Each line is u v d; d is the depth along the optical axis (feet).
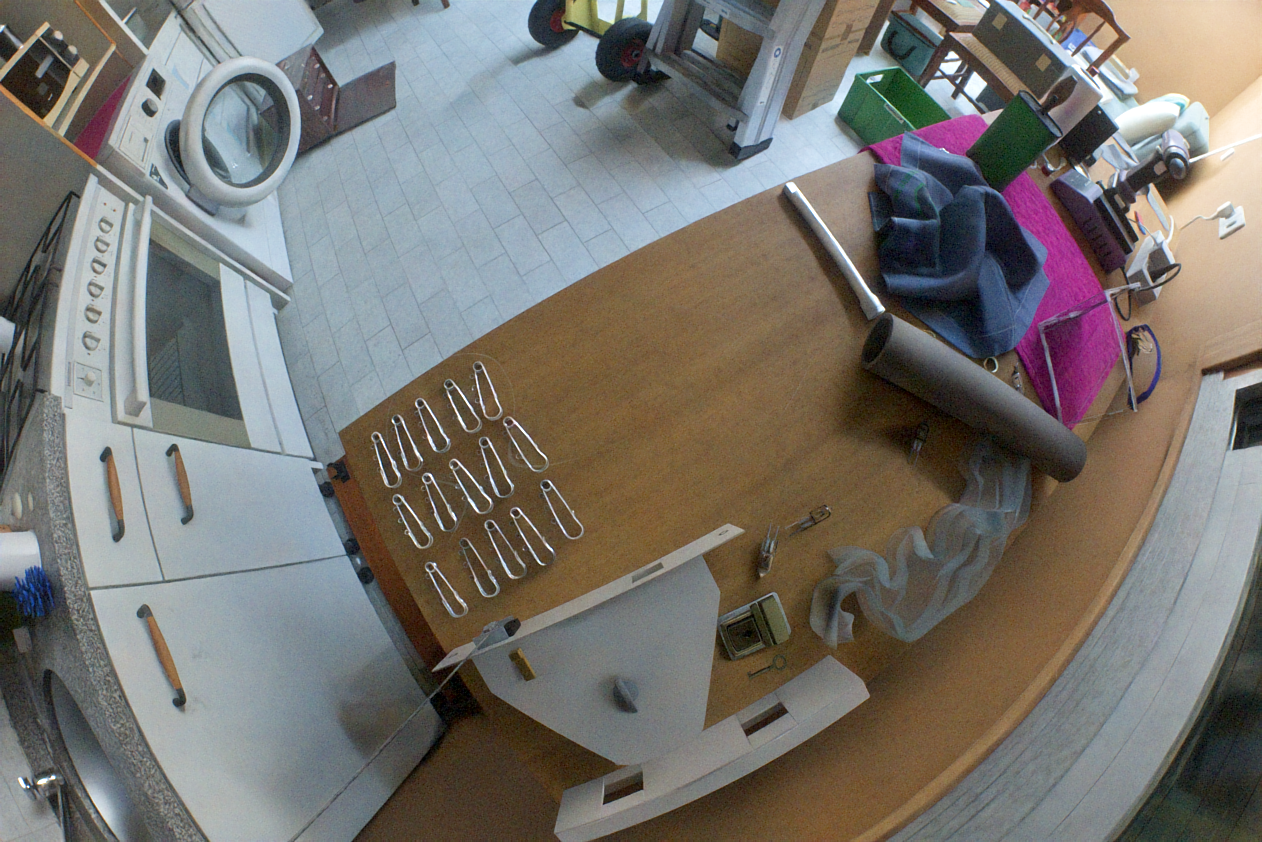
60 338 0.920
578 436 1.094
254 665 1.522
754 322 1.146
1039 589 0.866
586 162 4.083
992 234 1.088
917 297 1.109
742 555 1.044
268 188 2.997
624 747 0.850
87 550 0.843
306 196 4.106
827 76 3.716
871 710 0.965
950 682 0.845
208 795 0.779
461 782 1.735
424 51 4.551
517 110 4.243
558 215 3.967
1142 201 1.357
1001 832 0.352
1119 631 0.498
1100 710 0.396
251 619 1.688
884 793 0.654
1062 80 0.845
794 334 1.141
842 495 1.068
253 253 3.139
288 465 2.762
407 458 1.084
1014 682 0.671
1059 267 1.195
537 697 0.864
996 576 1.085
